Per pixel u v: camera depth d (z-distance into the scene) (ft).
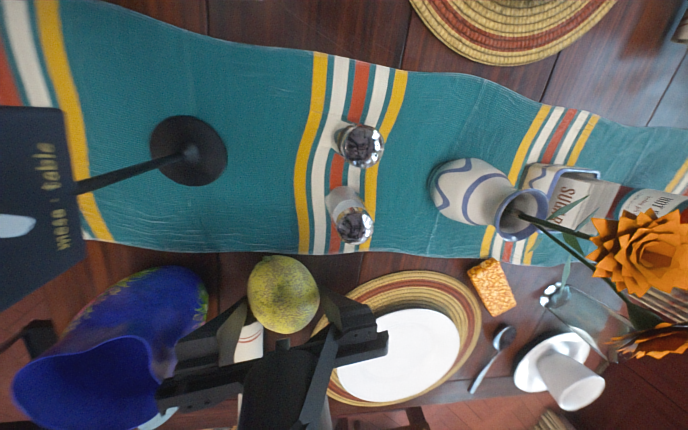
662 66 0.951
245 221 0.881
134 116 0.708
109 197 0.775
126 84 0.678
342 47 0.739
